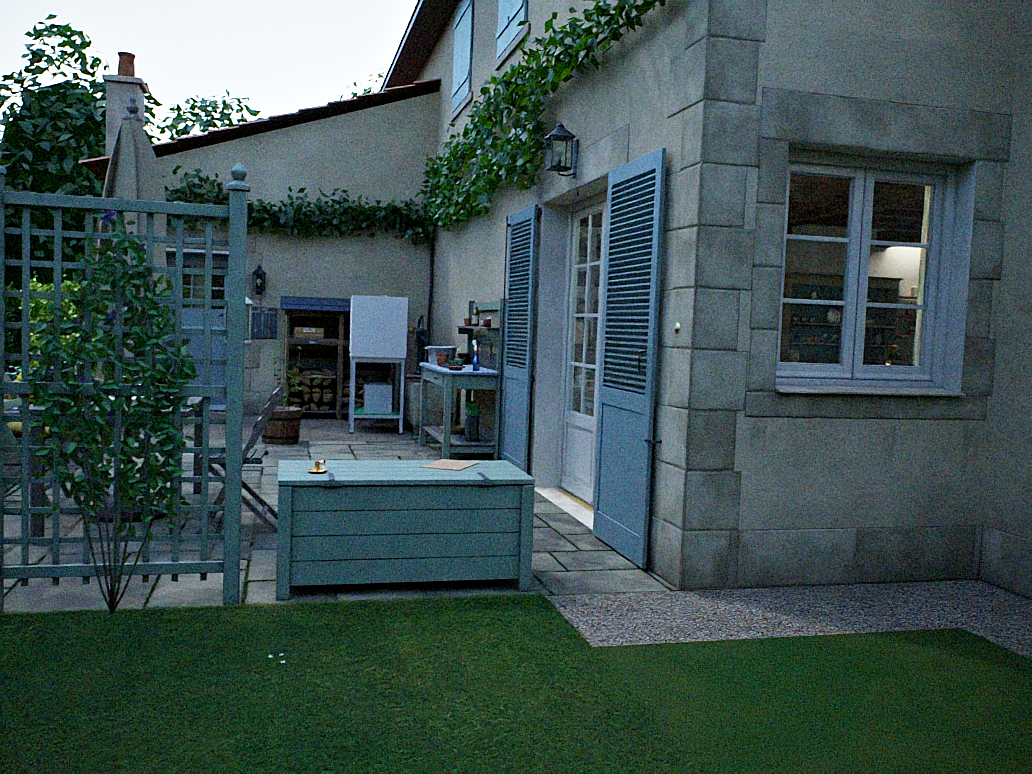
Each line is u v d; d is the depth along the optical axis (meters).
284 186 11.808
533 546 5.353
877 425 4.769
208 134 11.406
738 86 4.435
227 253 11.696
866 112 4.615
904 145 4.682
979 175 4.805
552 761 2.708
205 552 4.058
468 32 10.113
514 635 3.795
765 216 4.520
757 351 4.563
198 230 11.587
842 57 4.565
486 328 8.119
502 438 8.042
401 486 4.265
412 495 4.281
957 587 4.822
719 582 4.605
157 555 4.840
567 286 7.195
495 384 8.190
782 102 4.498
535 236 7.194
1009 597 4.670
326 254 11.998
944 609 4.417
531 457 7.302
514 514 4.409
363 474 4.348
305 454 8.601
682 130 4.637
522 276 7.574
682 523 4.542
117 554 3.969
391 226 12.076
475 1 9.946
